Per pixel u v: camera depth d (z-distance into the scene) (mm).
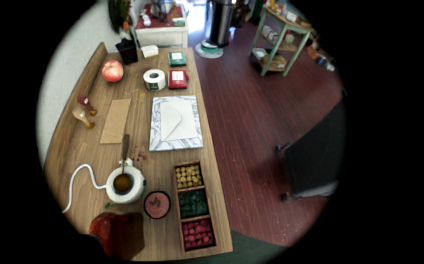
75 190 342
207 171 393
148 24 1184
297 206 1069
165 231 309
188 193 354
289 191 1142
